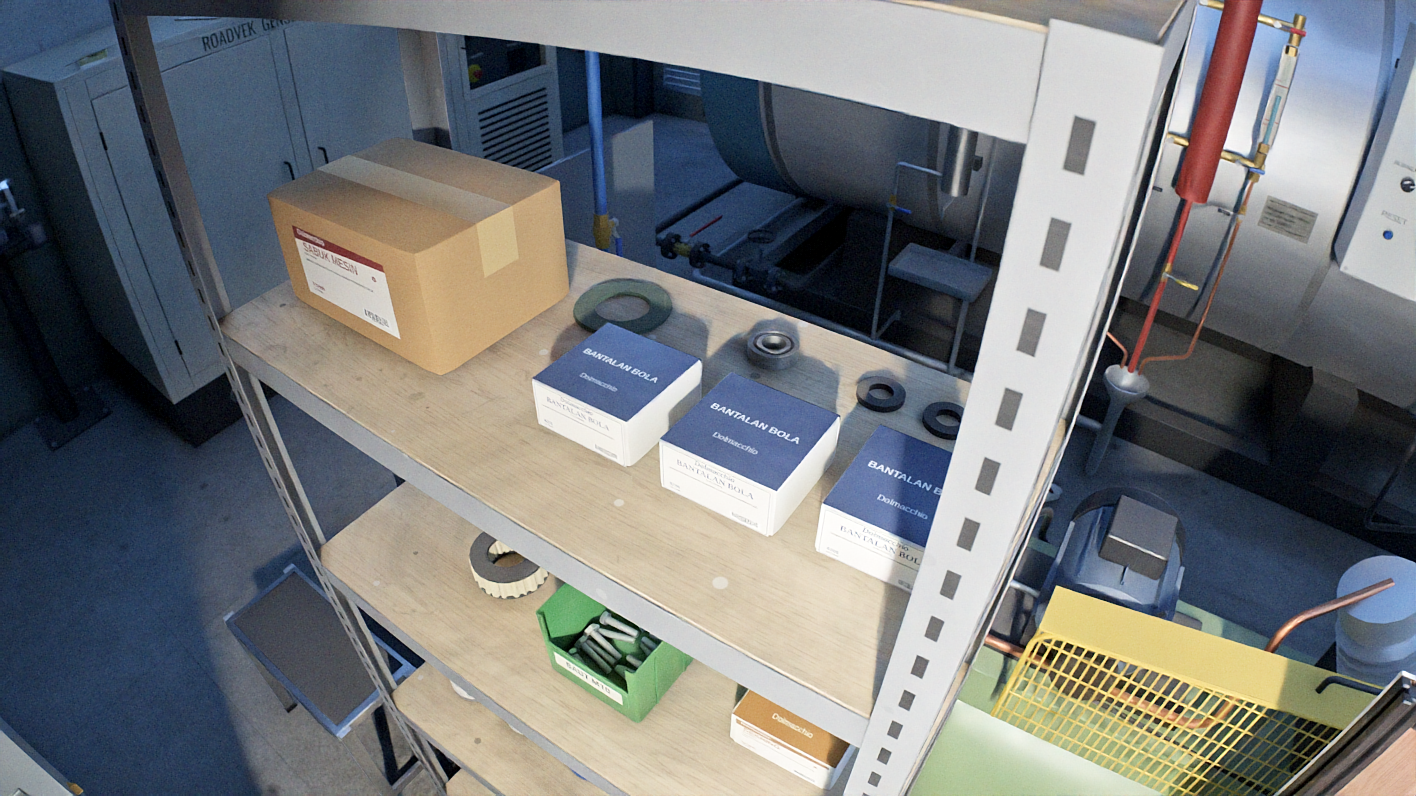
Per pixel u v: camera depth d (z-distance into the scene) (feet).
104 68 6.252
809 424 2.142
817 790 2.863
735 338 2.748
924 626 1.362
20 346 8.760
